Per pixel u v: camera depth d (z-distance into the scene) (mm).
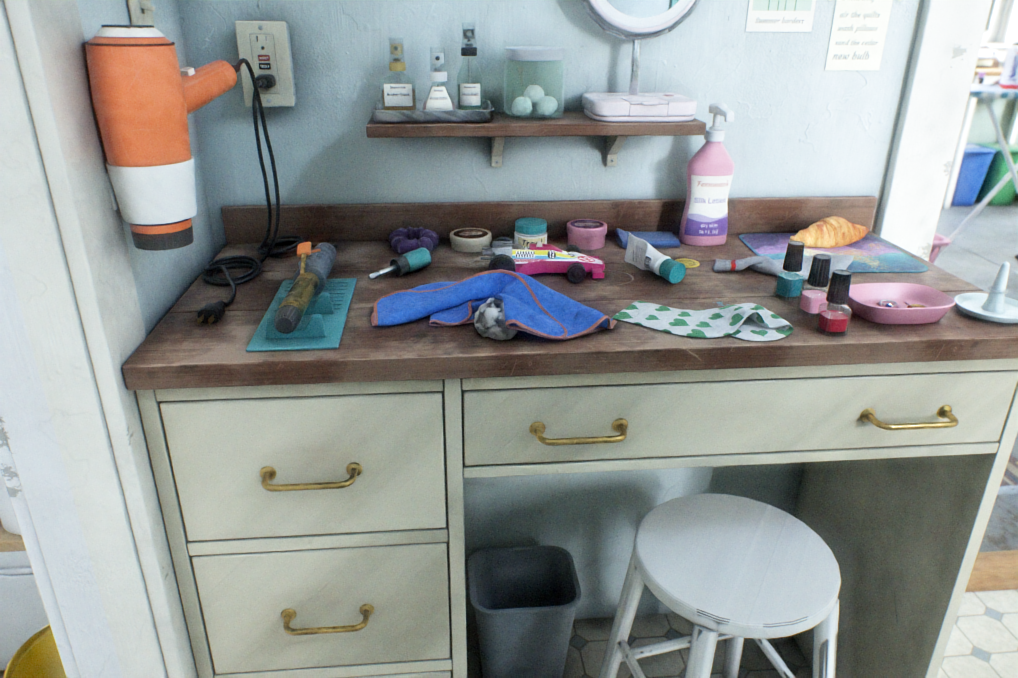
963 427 946
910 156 1232
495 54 1128
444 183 1200
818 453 942
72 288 734
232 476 876
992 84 3424
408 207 1194
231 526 904
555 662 1380
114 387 780
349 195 1193
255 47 1058
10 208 693
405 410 862
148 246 788
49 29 666
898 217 1274
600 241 1178
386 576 957
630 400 884
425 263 1064
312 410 851
